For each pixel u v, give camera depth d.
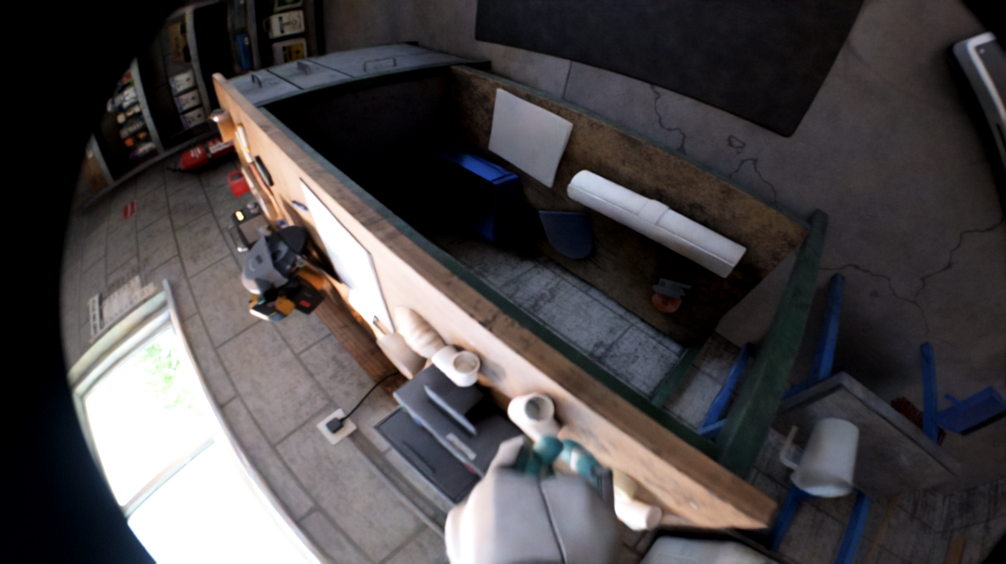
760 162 0.830
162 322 0.865
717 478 0.260
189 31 0.824
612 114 1.001
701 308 1.030
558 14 0.852
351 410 0.829
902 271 0.734
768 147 0.791
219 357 0.797
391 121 1.012
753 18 0.593
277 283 0.596
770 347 0.435
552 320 1.179
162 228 1.017
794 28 0.556
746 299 1.128
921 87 0.462
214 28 1.094
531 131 0.978
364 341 0.949
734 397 1.114
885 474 0.528
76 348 0.532
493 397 0.464
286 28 1.383
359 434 0.794
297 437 0.736
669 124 0.917
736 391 1.134
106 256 0.818
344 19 1.408
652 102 0.901
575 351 0.370
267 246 0.635
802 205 0.827
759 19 0.587
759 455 0.980
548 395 0.323
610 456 0.333
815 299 0.961
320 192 0.411
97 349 0.612
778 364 0.411
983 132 0.387
